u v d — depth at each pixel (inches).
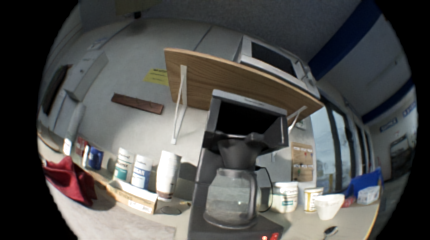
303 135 33.04
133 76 24.92
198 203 11.53
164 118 23.49
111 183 7.62
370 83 43.83
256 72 15.48
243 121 13.40
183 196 17.65
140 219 5.75
